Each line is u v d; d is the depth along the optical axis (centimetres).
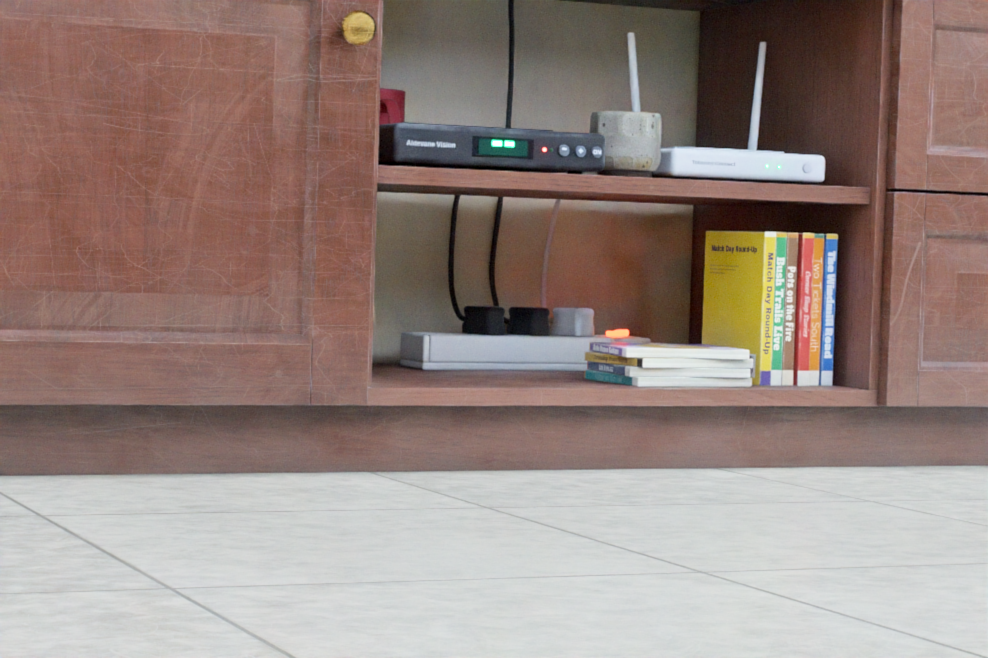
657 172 253.7
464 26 283.6
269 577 159.6
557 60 288.7
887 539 192.2
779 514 208.0
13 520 186.3
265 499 206.8
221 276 221.8
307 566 165.5
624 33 292.2
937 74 253.8
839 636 142.7
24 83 213.5
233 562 166.4
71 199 215.7
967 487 238.0
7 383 214.1
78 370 216.6
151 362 219.4
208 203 221.0
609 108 291.9
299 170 225.1
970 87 254.7
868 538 192.5
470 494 216.3
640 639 139.2
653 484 230.8
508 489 221.7
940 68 253.8
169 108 219.0
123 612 143.0
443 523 193.3
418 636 137.8
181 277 220.3
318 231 225.4
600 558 174.8
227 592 152.3
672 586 161.5
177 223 219.9
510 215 287.2
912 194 252.2
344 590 154.8
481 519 197.0
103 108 216.5
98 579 156.2
